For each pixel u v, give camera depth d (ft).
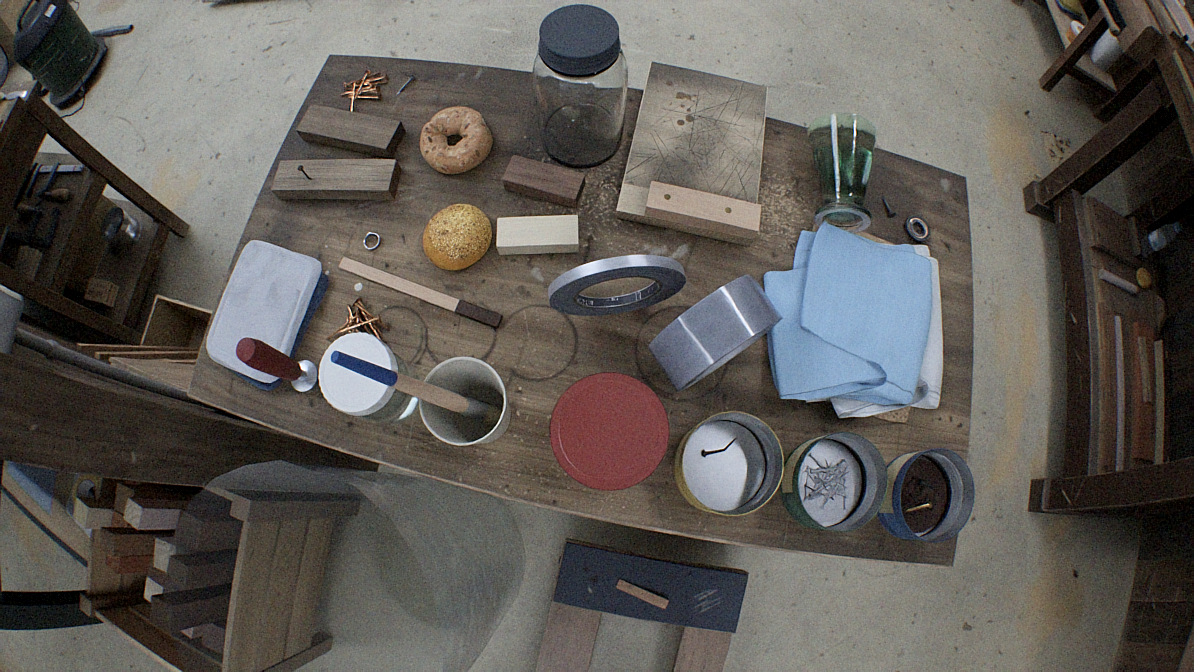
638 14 5.652
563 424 1.574
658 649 3.911
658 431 1.570
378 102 2.183
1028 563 4.012
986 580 3.992
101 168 3.496
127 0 6.190
